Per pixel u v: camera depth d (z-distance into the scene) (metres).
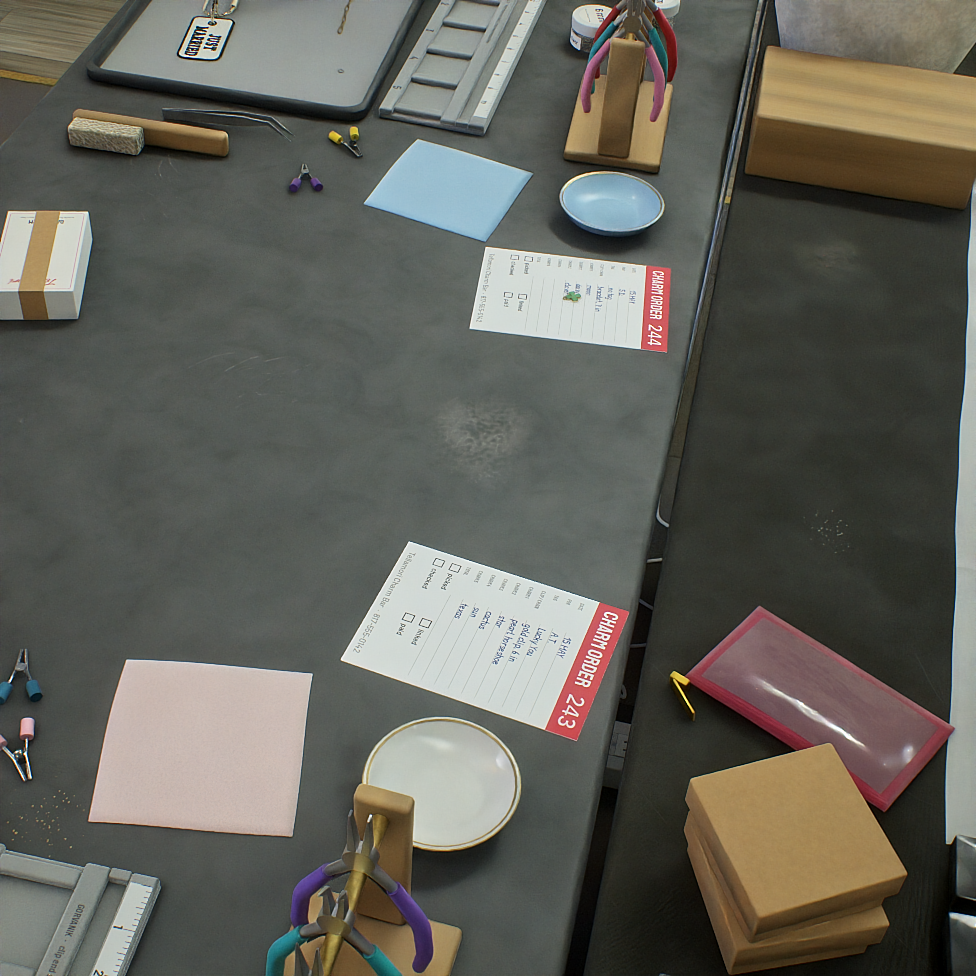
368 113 1.316
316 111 1.300
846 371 1.103
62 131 1.265
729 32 1.464
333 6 1.443
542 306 1.133
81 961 0.732
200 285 1.127
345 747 0.837
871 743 0.846
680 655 0.900
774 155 1.264
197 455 0.996
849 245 1.219
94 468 0.981
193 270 1.139
